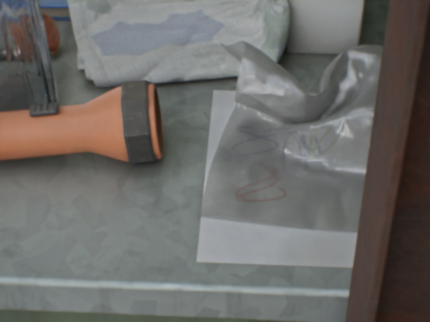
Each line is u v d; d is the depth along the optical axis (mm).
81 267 534
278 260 535
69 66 697
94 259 539
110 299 532
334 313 527
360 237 368
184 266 533
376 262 321
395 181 294
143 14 738
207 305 530
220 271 530
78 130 581
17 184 592
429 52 312
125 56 683
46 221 564
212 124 638
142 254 541
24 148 585
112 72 664
